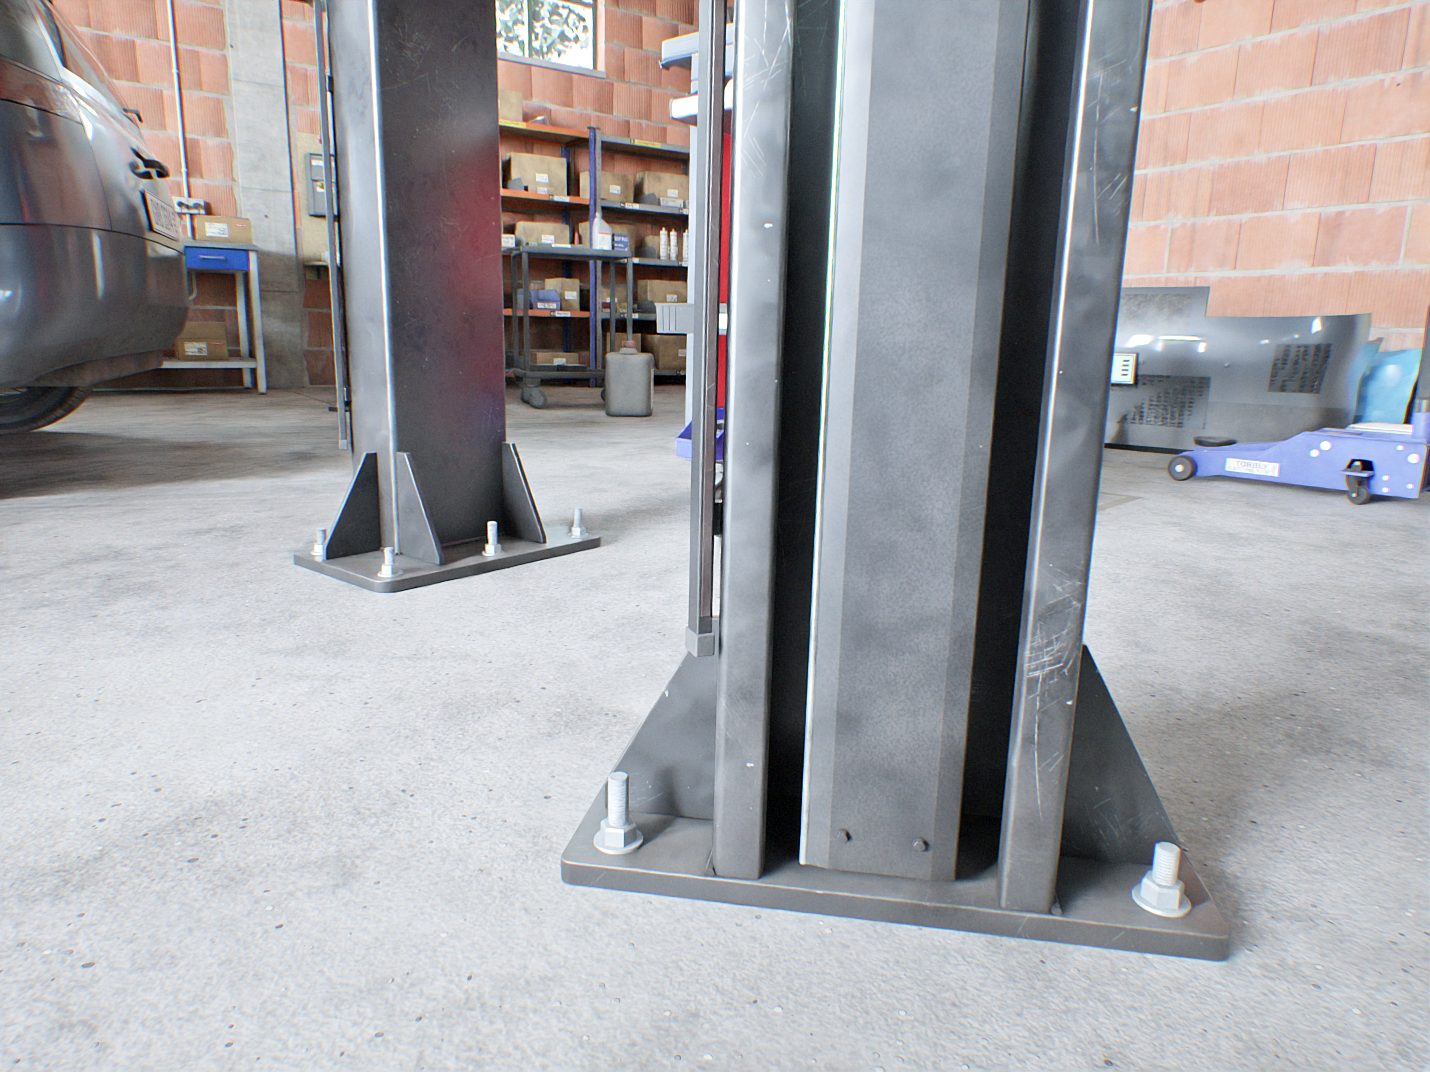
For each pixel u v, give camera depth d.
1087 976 0.681
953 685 0.710
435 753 1.008
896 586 0.700
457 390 1.814
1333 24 3.926
